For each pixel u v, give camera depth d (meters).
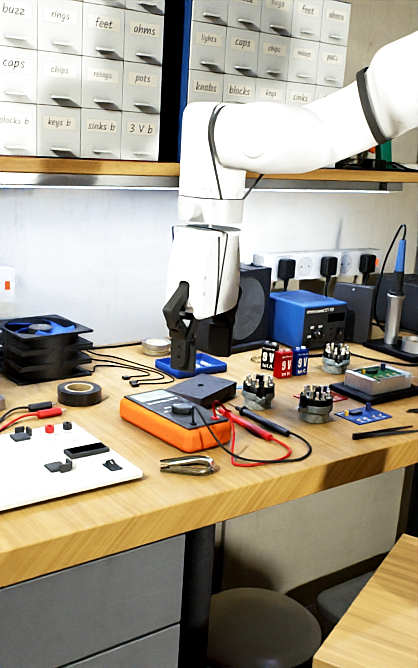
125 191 1.383
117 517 0.796
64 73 1.077
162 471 0.908
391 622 0.837
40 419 1.047
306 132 0.831
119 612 0.839
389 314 1.509
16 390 1.154
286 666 1.350
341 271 1.708
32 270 1.314
